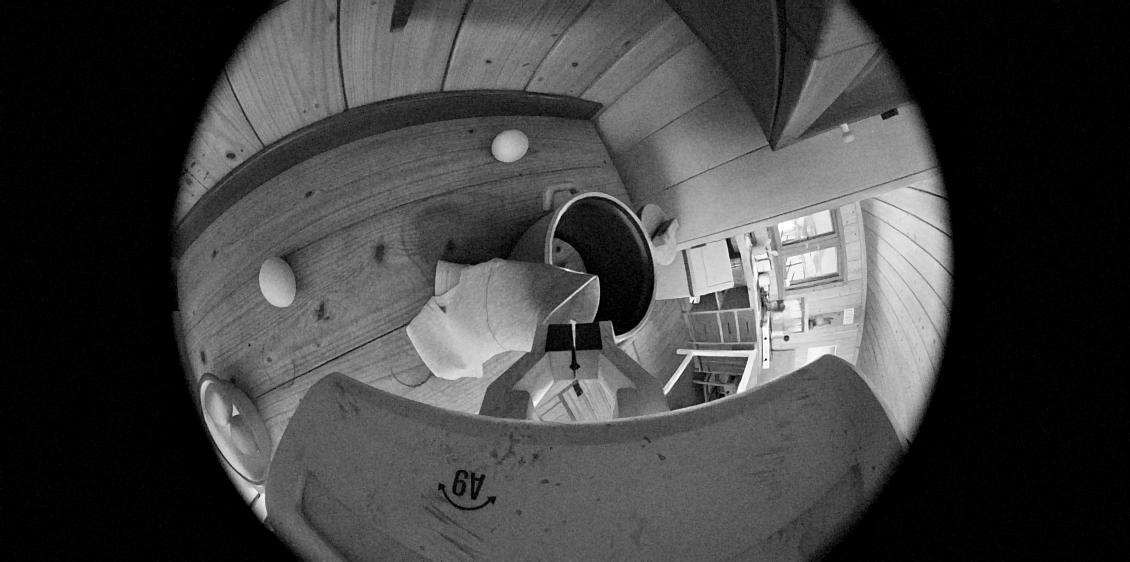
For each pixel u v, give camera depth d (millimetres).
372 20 81
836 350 1036
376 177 267
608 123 583
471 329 188
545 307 107
